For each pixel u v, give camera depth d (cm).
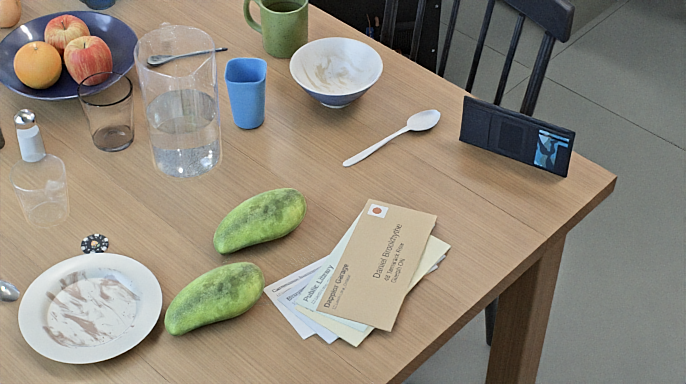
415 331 145.3
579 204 162.2
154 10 198.4
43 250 156.1
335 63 181.9
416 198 163.3
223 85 182.7
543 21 185.0
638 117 292.5
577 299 247.3
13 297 149.3
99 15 189.1
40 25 188.1
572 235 261.6
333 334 144.4
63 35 180.5
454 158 169.5
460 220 159.9
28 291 148.2
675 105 296.0
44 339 142.5
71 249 156.2
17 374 140.6
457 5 198.8
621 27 321.6
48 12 198.1
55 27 181.8
